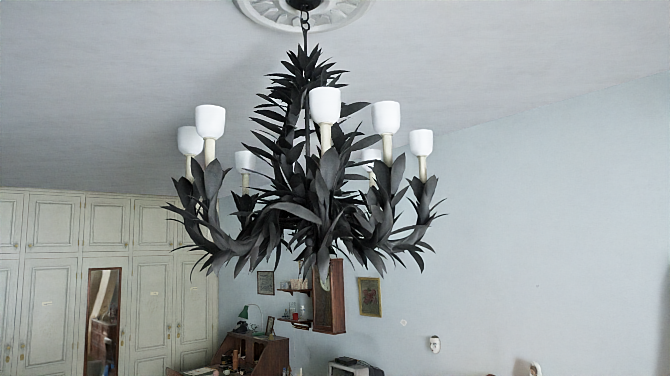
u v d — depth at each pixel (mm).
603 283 2400
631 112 2355
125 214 5418
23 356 4592
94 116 2623
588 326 2443
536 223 2708
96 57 1880
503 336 2821
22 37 1695
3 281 4575
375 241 1142
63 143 3173
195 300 5807
